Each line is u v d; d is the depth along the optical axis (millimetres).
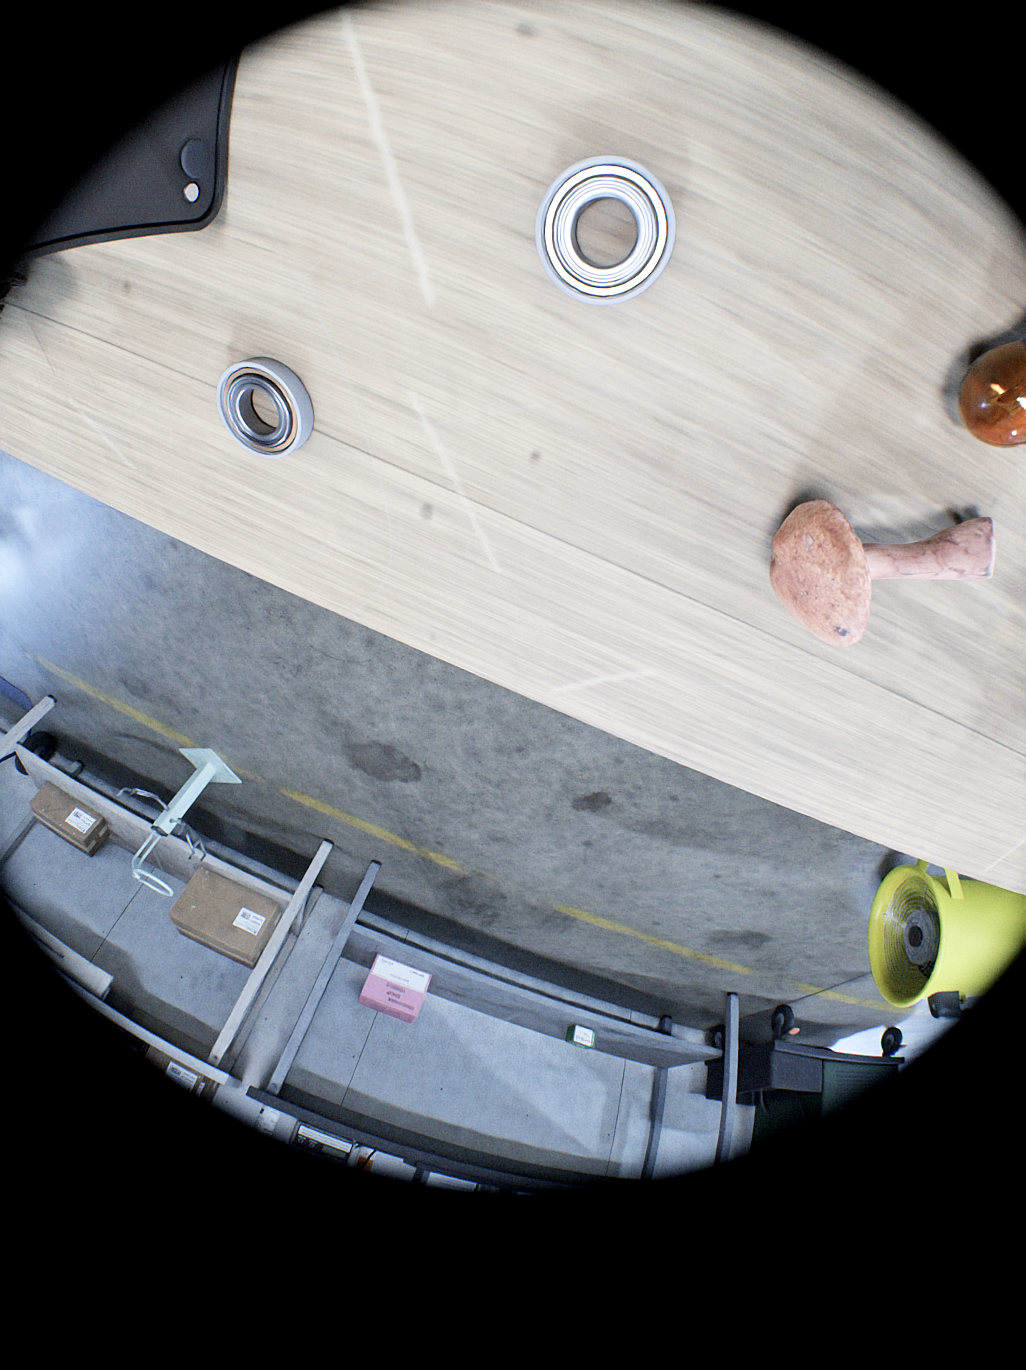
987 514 132
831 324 117
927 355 115
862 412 126
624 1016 2470
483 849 1801
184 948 2055
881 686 171
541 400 144
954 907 1071
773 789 212
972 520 127
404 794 1708
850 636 123
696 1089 2277
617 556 167
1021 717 165
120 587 1453
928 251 103
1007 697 162
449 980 2038
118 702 1870
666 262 111
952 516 135
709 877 1595
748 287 117
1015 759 175
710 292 120
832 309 115
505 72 102
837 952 1735
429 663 1315
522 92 104
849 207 103
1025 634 148
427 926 2384
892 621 157
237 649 1474
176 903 1836
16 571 1566
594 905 1868
